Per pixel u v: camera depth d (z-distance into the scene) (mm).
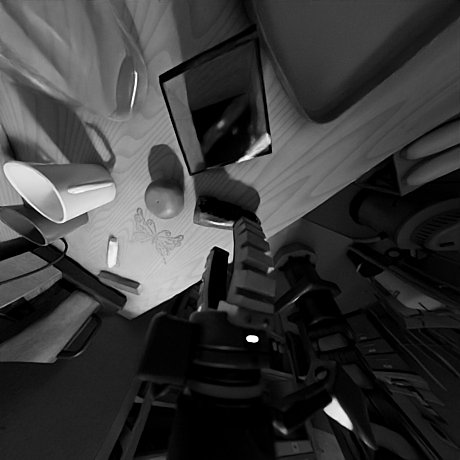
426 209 508
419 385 1173
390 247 1114
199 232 235
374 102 112
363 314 1646
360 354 181
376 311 1704
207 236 237
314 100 118
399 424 128
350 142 135
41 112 149
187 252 265
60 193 121
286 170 164
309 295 303
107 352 442
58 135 163
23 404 294
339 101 113
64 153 178
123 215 234
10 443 277
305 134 139
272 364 1166
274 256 478
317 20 91
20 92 141
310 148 146
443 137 370
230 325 56
